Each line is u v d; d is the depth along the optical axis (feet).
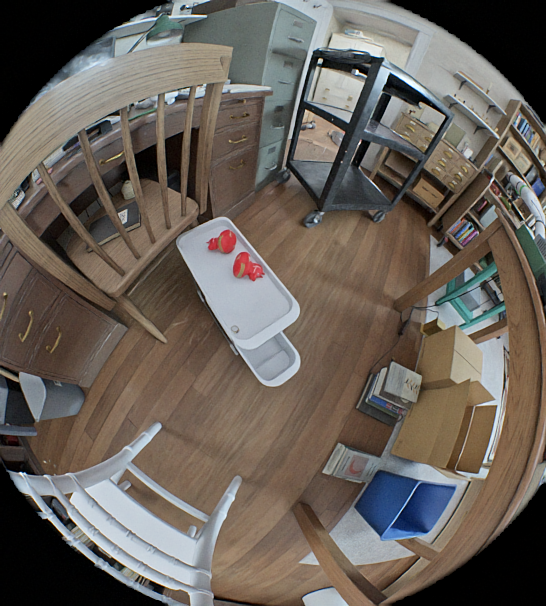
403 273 3.818
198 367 2.464
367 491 1.866
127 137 0.516
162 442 1.925
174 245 2.520
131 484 1.462
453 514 1.315
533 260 0.608
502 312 3.802
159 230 1.499
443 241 4.311
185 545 0.510
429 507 1.233
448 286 3.392
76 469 1.146
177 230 1.579
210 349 2.593
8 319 0.475
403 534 0.905
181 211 1.541
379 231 4.258
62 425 1.434
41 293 0.874
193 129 1.677
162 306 2.711
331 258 3.591
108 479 0.635
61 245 2.046
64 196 0.745
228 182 2.782
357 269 3.594
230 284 1.845
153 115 0.936
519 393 0.467
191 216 1.646
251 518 1.617
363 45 2.899
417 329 3.284
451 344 2.325
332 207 3.376
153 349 2.433
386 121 3.966
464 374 2.064
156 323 2.591
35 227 0.587
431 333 3.135
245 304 1.787
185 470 1.818
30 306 0.759
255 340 1.569
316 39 1.914
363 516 1.461
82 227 0.627
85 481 0.404
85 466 1.277
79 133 0.262
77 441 1.441
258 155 3.154
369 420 2.478
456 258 1.947
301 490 1.923
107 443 1.655
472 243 1.646
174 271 2.980
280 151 3.678
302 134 6.519
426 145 3.135
